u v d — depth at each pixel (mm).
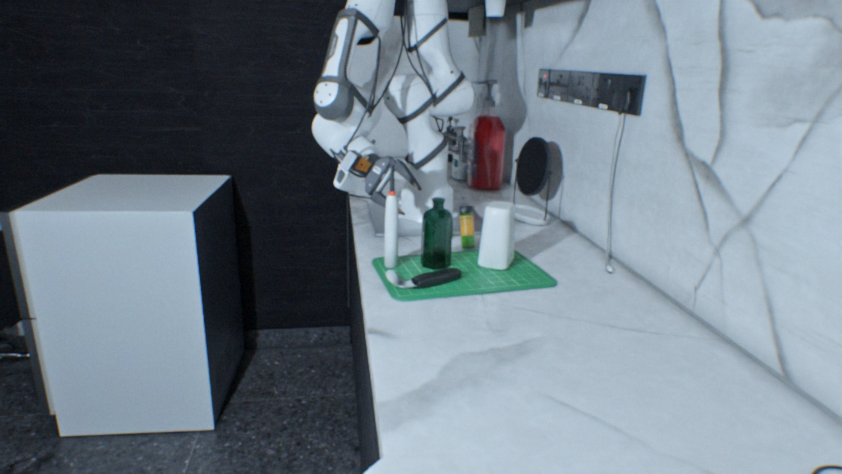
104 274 1908
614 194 1304
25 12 2261
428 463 626
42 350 1974
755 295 870
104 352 1996
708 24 967
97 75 2372
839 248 723
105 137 2452
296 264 2651
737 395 775
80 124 2421
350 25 1227
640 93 1171
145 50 2371
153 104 2442
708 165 974
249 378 2494
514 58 2001
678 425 706
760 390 789
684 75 1035
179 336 2008
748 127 878
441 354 858
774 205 829
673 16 1065
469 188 1983
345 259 2682
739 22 893
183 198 2040
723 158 936
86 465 1943
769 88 834
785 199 808
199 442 2075
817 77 751
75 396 2036
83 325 1956
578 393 768
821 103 745
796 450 667
